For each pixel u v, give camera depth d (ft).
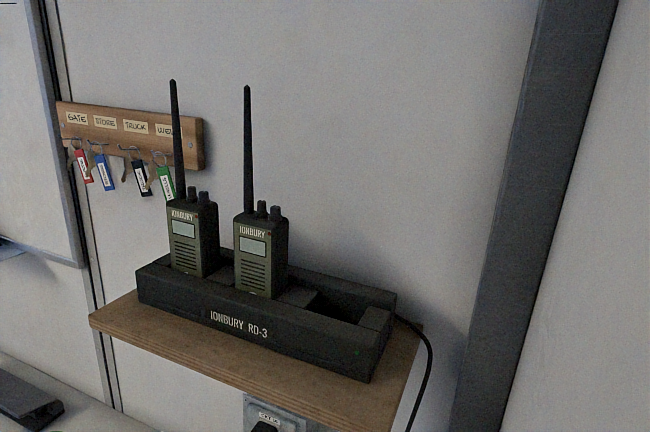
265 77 1.512
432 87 1.281
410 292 1.535
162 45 1.662
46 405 2.553
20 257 2.641
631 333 0.502
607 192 0.716
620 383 0.505
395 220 1.471
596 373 0.593
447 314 1.499
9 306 2.913
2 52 2.016
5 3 1.900
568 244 0.930
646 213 0.530
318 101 1.454
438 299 1.496
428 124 1.320
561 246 0.999
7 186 2.363
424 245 1.454
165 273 1.518
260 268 1.385
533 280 1.174
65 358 2.804
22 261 2.646
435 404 1.644
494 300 1.240
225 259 1.609
